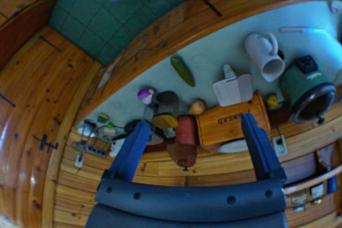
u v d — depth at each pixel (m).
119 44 1.259
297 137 0.478
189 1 0.700
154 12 0.954
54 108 0.916
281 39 0.282
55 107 0.926
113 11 0.916
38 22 0.632
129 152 0.113
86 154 1.096
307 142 0.422
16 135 0.543
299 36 0.239
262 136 0.090
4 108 0.461
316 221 0.167
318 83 0.225
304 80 0.276
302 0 0.125
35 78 0.767
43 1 0.448
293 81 0.327
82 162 1.034
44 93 0.844
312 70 0.245
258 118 0.483
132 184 0.070
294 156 0.453
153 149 1.118
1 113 0.428
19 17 0.294
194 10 0.521
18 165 0.490
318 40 0.203
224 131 0.570
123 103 0.683
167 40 0.498
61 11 0.768
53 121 0.885
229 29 0.310
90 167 1.085
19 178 0.457
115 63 1.349
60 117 0.953
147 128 0.154
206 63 0.435
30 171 0.573
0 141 0.382
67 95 1.055
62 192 0.761
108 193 0.067
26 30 0.516
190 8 0.579
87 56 1.329
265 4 0.211
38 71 0.796
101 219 0.051
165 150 1.035
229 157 0.711
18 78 0.600
